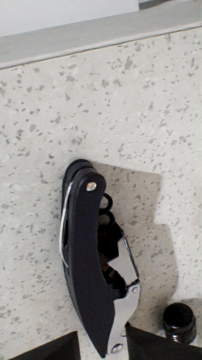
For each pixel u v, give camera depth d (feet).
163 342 0.347
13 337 0.646
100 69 0.488
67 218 0.543
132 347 0.380
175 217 0.677
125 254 0.602
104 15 0.937
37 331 0.664
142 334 0.397
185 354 0.294
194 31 0.520
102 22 0.552
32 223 0.554
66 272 0.607
